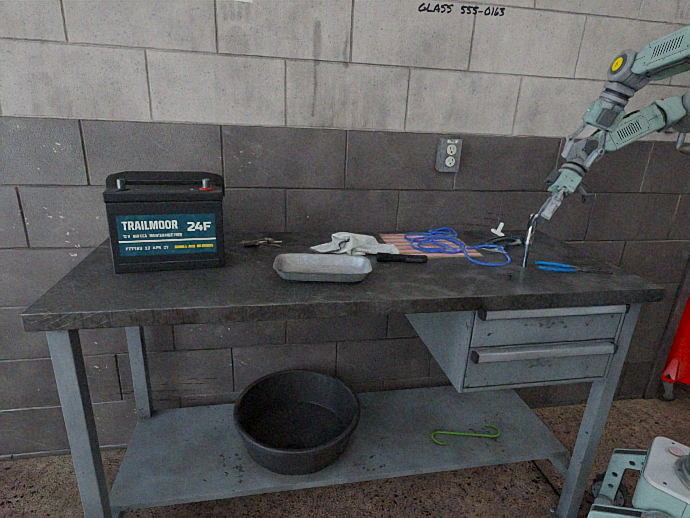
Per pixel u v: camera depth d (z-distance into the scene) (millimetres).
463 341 1107
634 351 1981
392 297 975
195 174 1085
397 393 1708
